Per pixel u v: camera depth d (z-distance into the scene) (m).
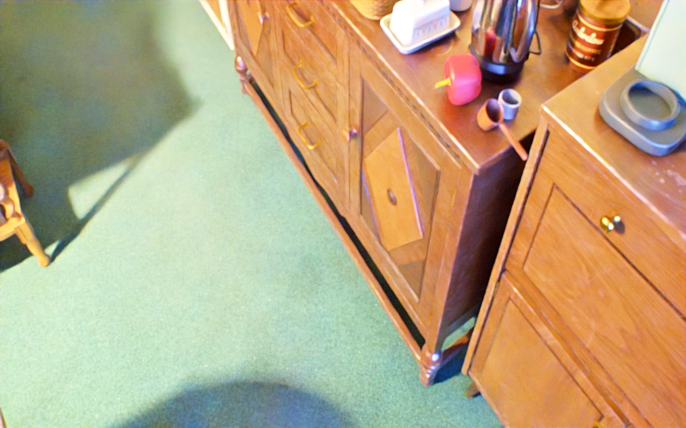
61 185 2.253
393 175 1.388
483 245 1.314
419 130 1.185
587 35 1.068
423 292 1.481
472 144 1.021
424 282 1.451
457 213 1.156
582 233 0.962
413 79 1.129
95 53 2.736
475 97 1.059
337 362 1.783
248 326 1.866
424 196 1.281
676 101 0.851
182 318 1.892
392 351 1.797
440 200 1.212
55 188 2.245
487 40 1.052
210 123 2.427
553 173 0.975
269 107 2.471
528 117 1.055
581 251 0.981
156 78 2.612
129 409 1.720
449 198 1.173
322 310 1.890
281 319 1.876
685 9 0.807
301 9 1.558
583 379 1.113
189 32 2.806
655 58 0.877
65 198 2.213
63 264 2.035
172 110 2.483
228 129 2.402
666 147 0.823
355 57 1.340
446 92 1.103
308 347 1.815
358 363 1.778
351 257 1.953
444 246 1.274
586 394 1.121
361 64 1.324
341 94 1.501
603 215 0.874
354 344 1.816
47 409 1.729
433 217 1.277
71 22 2.891
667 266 0.824
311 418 1.684
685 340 0.842
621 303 0.937
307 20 1.547
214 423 1.686
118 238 2.092
